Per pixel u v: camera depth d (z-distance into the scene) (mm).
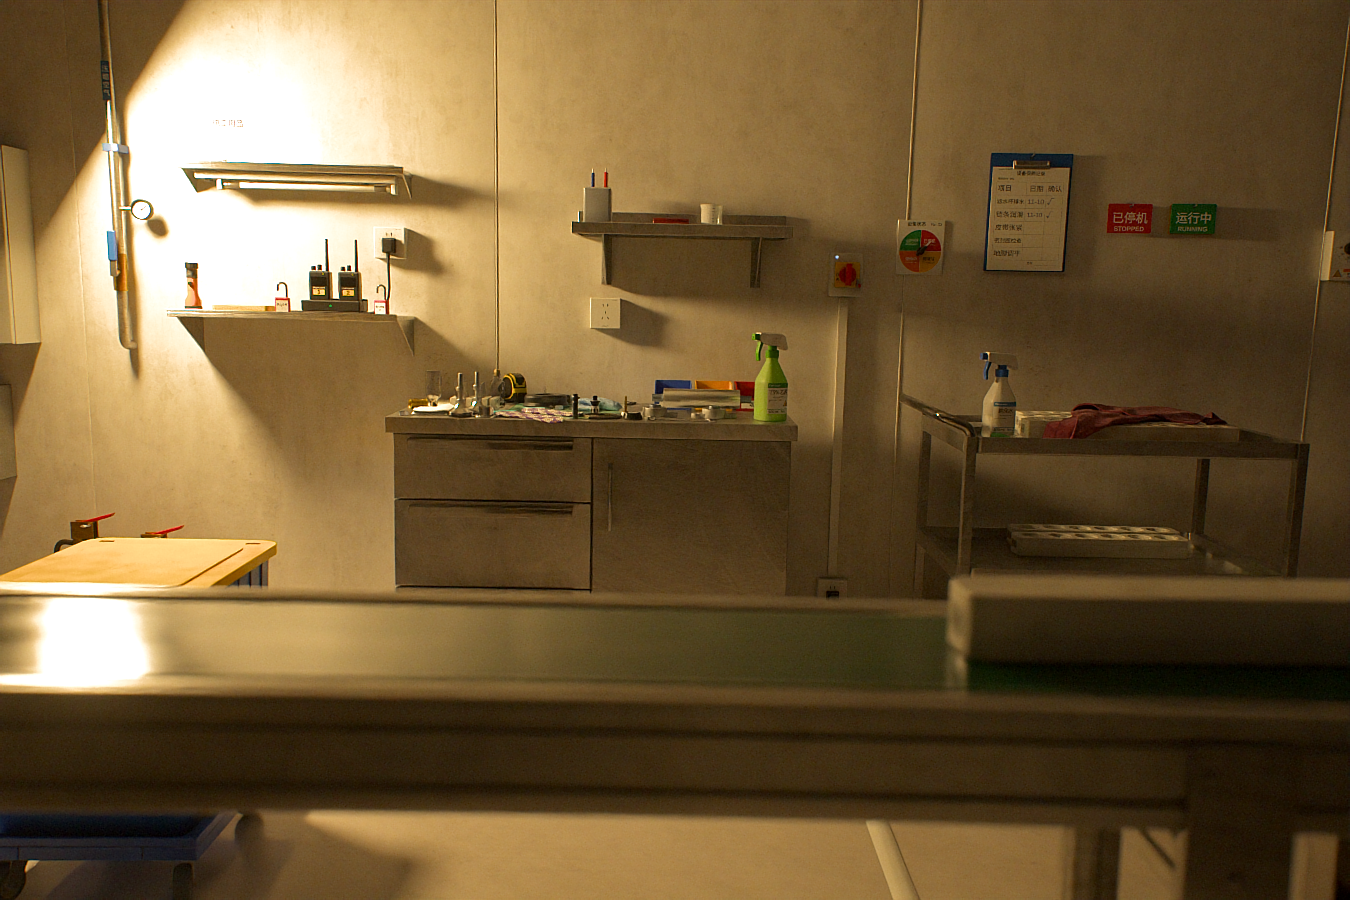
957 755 741
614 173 3172
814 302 3225
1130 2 3109
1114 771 743
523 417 2772
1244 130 3159
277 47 3123
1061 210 3175
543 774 742
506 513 2779
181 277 3213
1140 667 833
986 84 3140
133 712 736
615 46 3122
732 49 3124
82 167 3169
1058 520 3319
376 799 745
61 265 3208
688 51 3124
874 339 3241
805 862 2366
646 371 3253
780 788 750
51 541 3323
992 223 3180
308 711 736
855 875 2319
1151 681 803
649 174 3172
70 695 734
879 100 3145
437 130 3155
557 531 2820
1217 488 3306
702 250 3203
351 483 3300
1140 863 2404
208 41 3121
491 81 3136
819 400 3266
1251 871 748
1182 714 738
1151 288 3221
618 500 2809
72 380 3255
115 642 842
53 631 866
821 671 806
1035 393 3264
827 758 741
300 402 3265
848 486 3303
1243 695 780
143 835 2148
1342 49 3129
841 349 3228
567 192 3179
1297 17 3117
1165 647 840
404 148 3162
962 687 780
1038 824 748
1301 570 3341
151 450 3284
